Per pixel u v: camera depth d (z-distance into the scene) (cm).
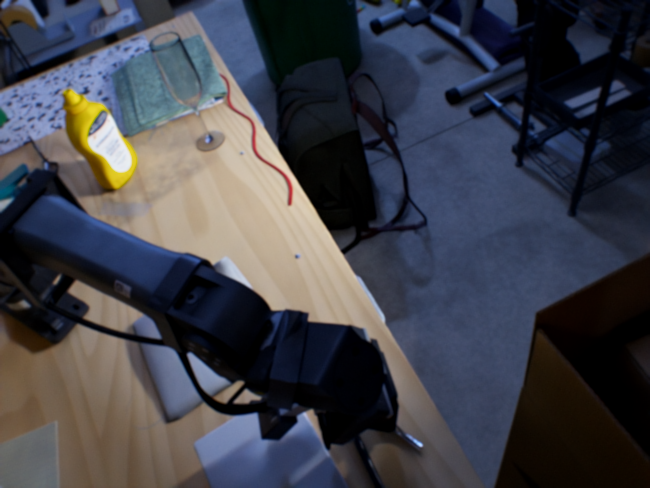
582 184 172.9
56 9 191.5
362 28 281.0
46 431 72.2
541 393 72.3
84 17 180.9
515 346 161.1
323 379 39.8
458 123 224.0
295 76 184.8
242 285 43.4
